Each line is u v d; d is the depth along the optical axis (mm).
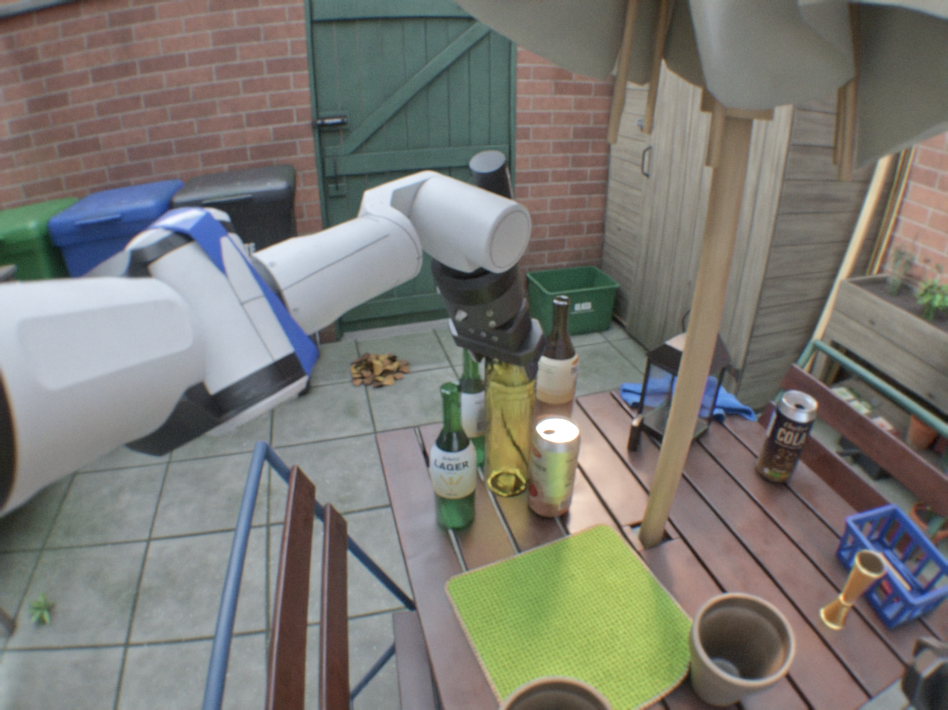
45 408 157
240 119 2133
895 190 1741
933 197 1578
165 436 268
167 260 281
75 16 1713
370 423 2127
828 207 1688
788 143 1522
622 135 2514
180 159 2130
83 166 2002
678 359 803
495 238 449
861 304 1671
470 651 557
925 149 1568
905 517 592
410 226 426
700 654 441
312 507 718
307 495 722
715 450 860
